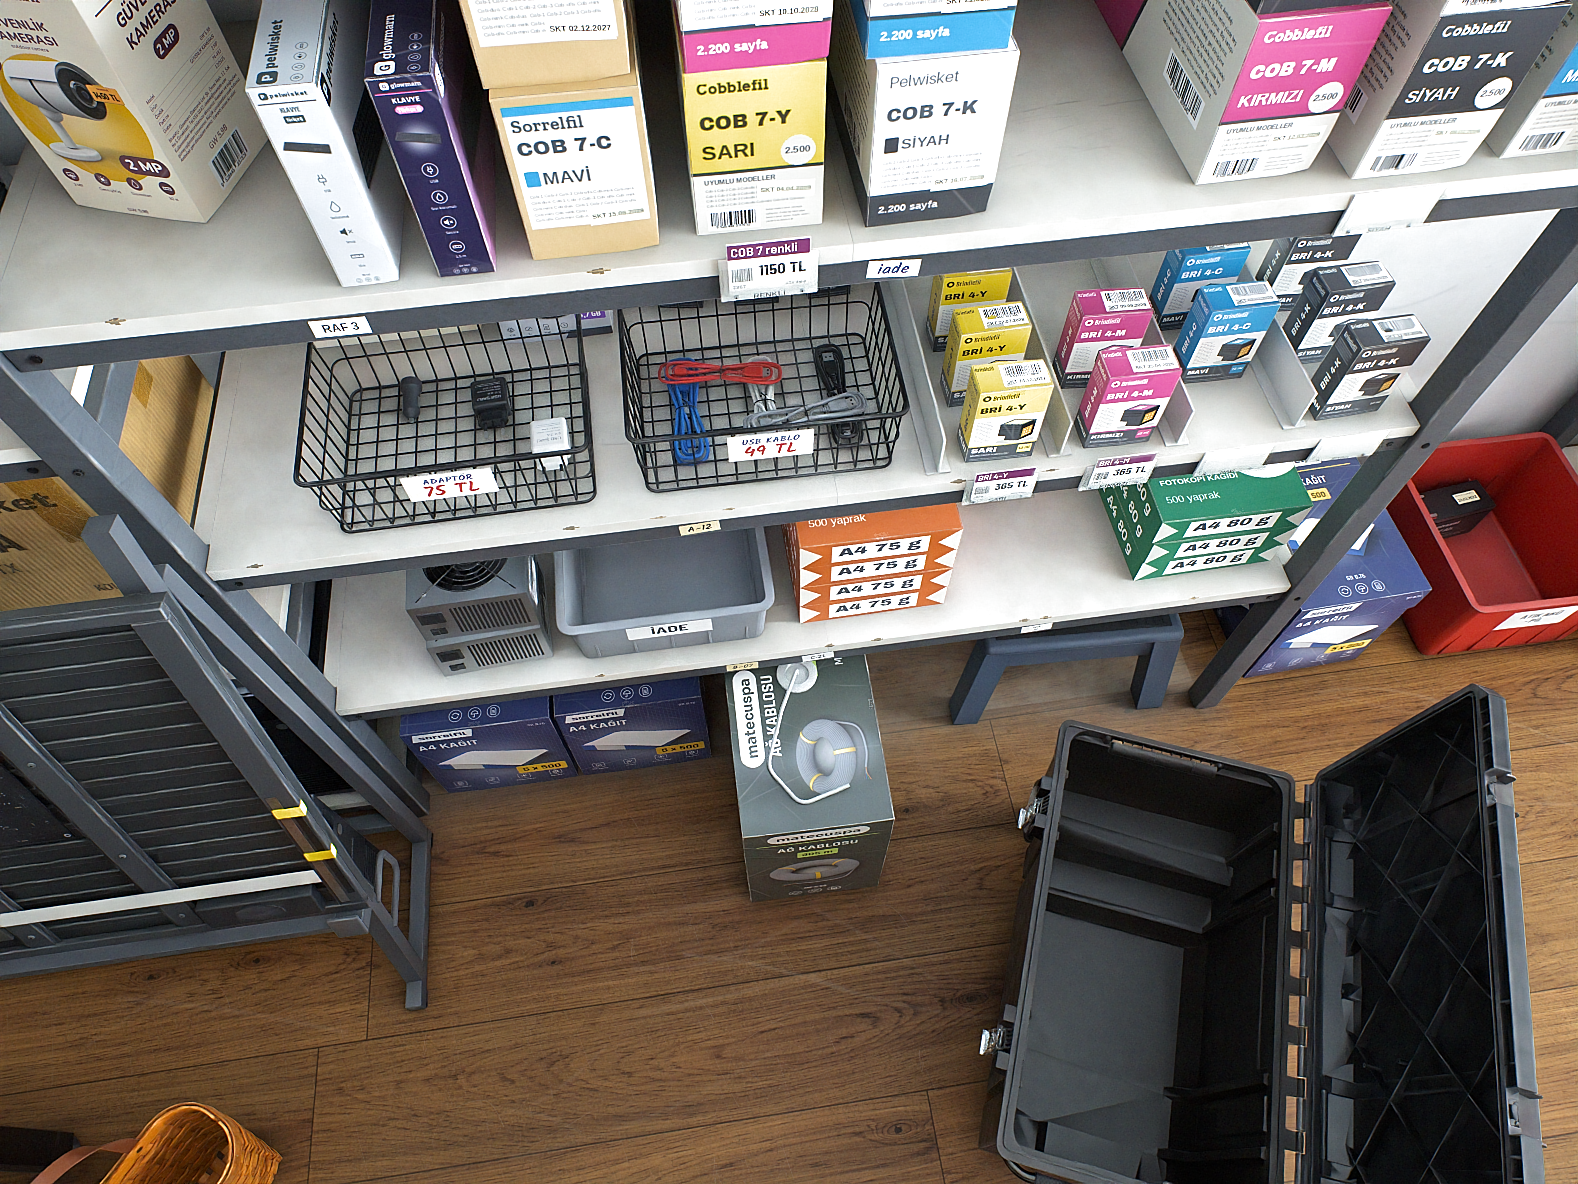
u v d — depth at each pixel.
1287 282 1.239
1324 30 0.770
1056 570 1.514
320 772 1.605
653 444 1.181
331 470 1.165
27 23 0.720
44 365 0.832
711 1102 1.555
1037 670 1.919
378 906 1.472
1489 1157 1.025
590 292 0.848
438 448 1.174
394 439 1.181
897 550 1.335
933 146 0.795
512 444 1.182
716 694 1.897
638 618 1.351
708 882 1.723
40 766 1.100
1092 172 0.886
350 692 1.420
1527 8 0.762
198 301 0.813
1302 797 1.792
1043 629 1.510
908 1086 1.565
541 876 1.729
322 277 0.826
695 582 1.501
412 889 1.691
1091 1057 1.581
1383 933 1.294
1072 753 1.584
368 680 1.429
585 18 0.684
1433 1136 1.108
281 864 1.304
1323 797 1.445
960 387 1.178
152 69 0.774
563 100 0.720
